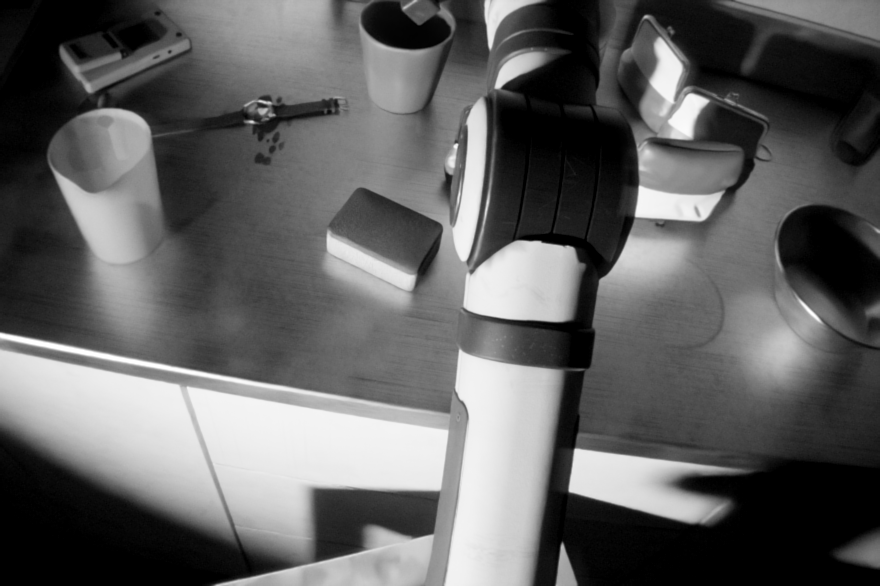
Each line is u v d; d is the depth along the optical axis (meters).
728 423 0.618
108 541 1.160
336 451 0.725
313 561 1.070
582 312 0.267
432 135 0.784
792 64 0.911
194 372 0.582
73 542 1.211
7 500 1.063
